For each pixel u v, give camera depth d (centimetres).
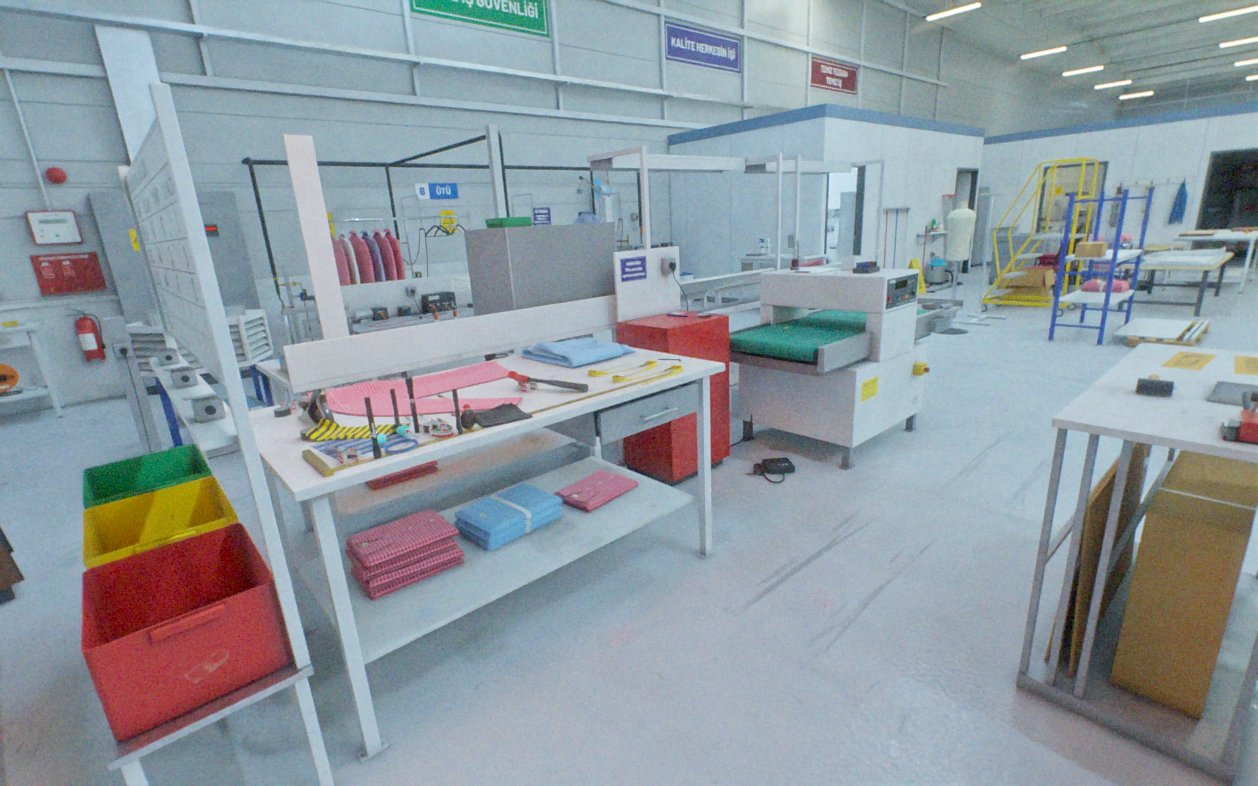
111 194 565.3
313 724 153.2
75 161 566.9
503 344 293.9
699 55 1073.3
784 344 328.1
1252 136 1064.8
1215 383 174.3
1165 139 1148.8
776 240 432.2
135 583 161.4
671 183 1076.5
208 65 614.0
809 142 862.8
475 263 319.0
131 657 127.6
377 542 205.7
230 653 140.4
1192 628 159.8
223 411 146.6
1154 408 161.9
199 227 119.5
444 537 211.9
